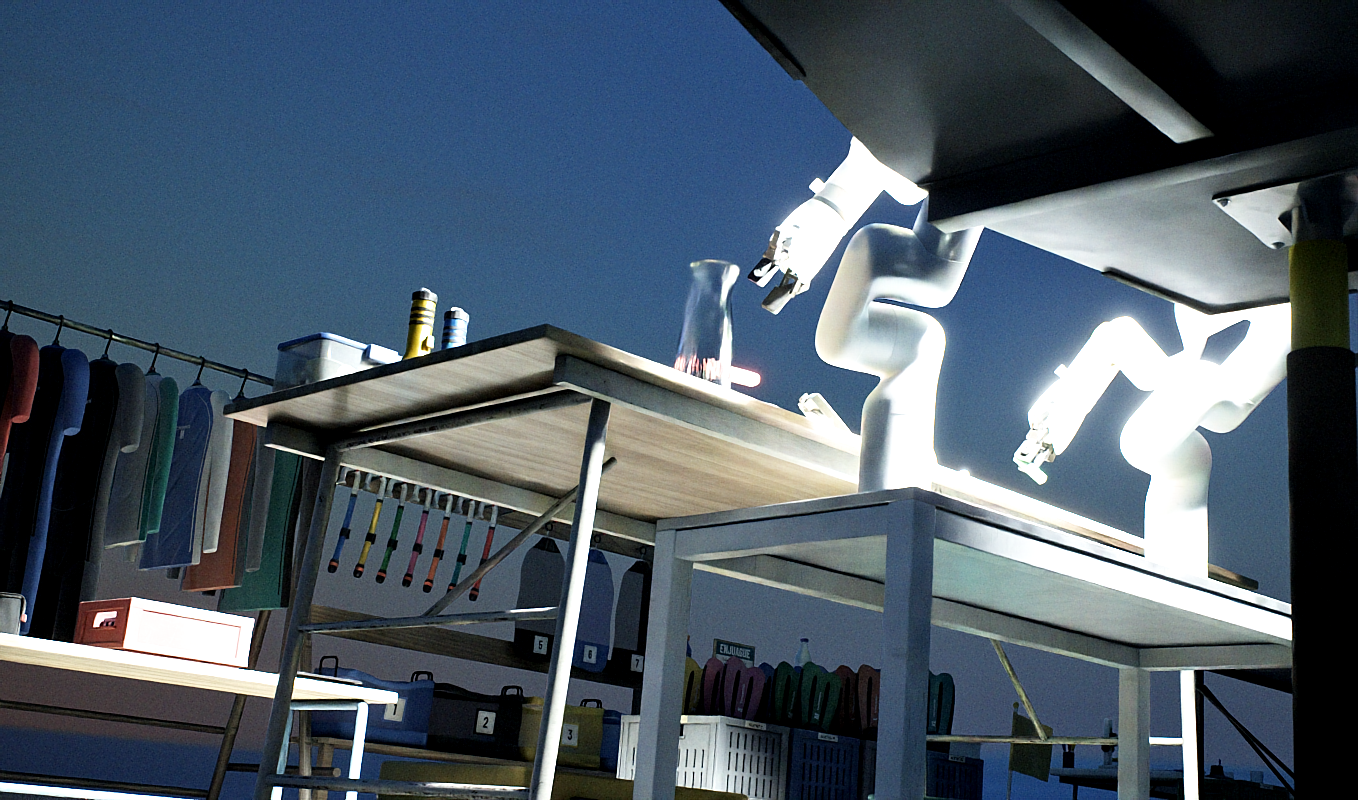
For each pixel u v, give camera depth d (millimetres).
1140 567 2123
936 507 1868
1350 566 1261
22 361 4879
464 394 2205
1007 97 1223
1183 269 1530
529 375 2087
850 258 2129
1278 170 1306
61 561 5107
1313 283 1329
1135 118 1239
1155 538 2579
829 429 2267
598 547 6955
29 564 4882
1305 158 1281
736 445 2353
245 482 5461
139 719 5538
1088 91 1203
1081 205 1406
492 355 2013
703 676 4776
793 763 4719
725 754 4533
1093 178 1287
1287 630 2362
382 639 6126
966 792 5288
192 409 5480
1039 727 3182
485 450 2518
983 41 1144
